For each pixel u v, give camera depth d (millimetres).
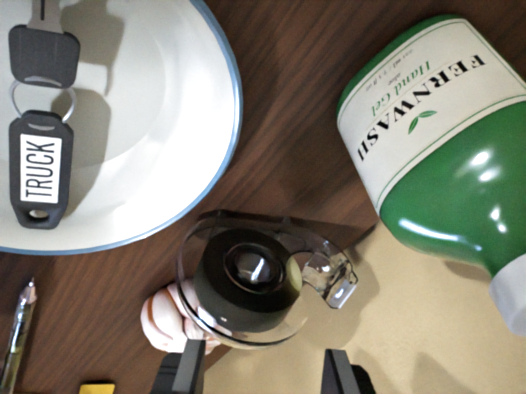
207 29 184
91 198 252
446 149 191
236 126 213
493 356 255
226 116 215
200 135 232
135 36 208
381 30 234
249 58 232
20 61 181
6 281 306
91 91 222
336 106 254
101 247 250
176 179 244
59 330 351
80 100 224
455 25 221
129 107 231
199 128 231
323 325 353
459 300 279
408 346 295
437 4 230
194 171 238
